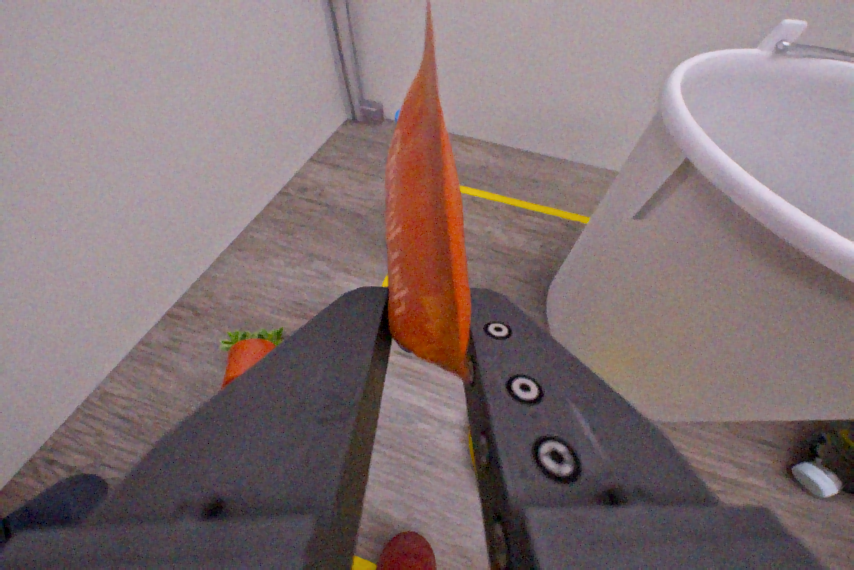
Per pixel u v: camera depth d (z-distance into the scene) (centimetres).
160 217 33.9
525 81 52.7
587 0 42.1
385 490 29.0
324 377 6.2
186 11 30.8
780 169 31.2
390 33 52.7
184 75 32.2
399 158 7.1
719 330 18.6
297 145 52.6
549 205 54.1
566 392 6.1
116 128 27.9
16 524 23.6
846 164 28.0
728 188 14.8
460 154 61.1
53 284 26.7
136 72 28.2
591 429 5.4
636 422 5.5
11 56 21.2
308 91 51.5
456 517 28.3
